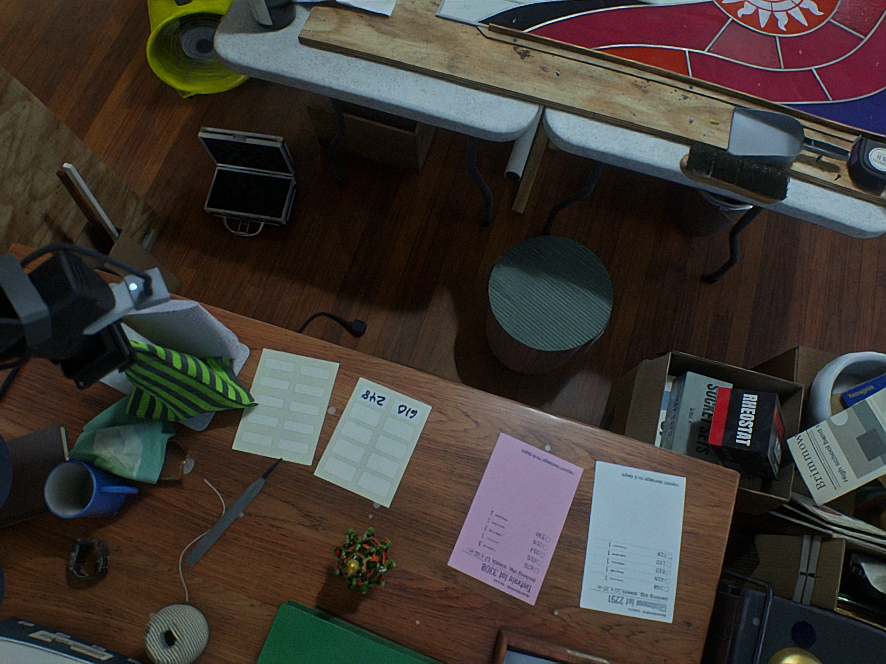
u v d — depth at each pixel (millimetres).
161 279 607
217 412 926
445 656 822
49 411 928
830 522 1123
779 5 1159
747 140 1064
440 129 1965
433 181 1908
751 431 1042
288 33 1168
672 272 1808
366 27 1147
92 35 2107
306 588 850
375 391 932
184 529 875
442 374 1719
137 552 865
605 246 1835
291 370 944
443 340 1750
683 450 1196
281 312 1779
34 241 1433
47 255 1009
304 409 925
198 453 908
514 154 1877
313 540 869
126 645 825
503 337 1492
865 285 1792
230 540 870
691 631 827
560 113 1107
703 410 1220
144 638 773
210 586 851
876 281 1795
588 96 1095
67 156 1459
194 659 784
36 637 791
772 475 1166
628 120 1079
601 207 1875
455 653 823
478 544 865
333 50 1151
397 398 929
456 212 1875
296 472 898
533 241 1476
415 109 1117
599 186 1897
